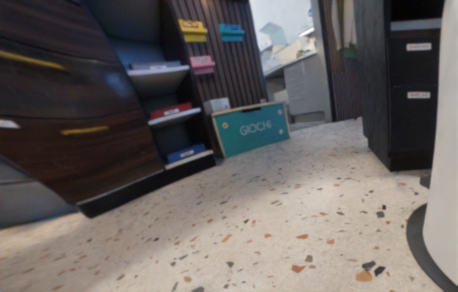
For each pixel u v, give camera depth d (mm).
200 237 435
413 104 456
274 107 1409
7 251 535
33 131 547
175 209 621
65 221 770
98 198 736
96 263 395
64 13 536
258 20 3126
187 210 593
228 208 552
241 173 866
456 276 215
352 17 1776
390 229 363
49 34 529
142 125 741
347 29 1862
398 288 251
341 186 569
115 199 790
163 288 302
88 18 558
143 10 744
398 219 387
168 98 1148
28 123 540
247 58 1404
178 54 827
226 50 1271
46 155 571
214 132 1208
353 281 274
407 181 540
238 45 1314
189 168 1021
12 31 505
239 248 378
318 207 477
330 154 919
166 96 1134
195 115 1014
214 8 1106
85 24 557
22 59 500
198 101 883
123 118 680
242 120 1279
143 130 751
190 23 1028
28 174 642
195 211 574
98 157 658
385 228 368
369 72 604
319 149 1051
